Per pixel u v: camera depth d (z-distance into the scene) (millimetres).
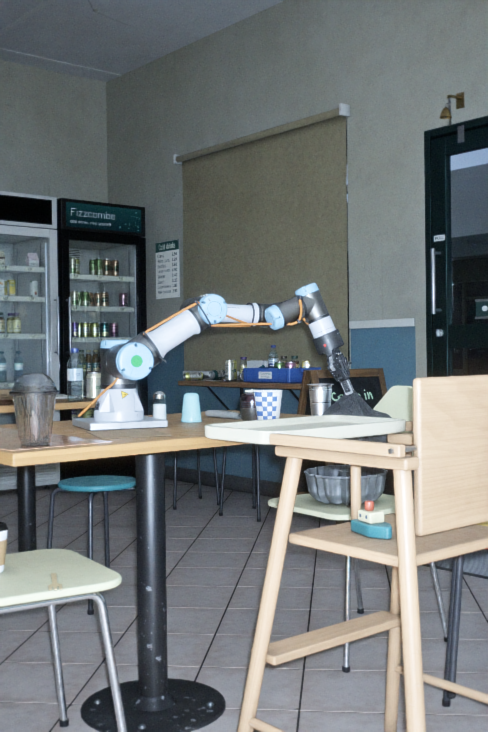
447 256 4678
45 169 6870
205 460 6288
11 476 5948
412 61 4819
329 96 5300
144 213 6627
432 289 4664
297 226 5508
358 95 5123
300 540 1766
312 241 5410
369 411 2358
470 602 3281
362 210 5115
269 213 5704
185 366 6418
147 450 1914
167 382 6627
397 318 4931
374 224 5048
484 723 2214
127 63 6756
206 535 4557
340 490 2735
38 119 6832
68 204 6220
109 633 1888
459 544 1669
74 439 1975
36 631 3007
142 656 2315
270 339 5711
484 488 1689
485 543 1713
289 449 1764
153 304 6750
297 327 5517
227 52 6024
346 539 1726
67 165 6992
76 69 6881
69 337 6167
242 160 5903
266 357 5744
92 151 7136
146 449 1912
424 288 4785
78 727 2222
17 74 6720
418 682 1497
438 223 4709
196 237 6299
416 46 4796
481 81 4486
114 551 4212
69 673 2601
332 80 5279
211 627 3024
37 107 6826
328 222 5304
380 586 3523
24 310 6019
